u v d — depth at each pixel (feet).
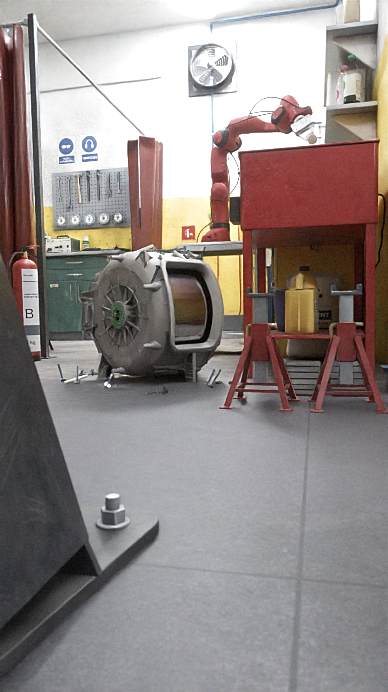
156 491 2.731
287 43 17.163
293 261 10.019
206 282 6.989
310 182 6.797
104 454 3.463
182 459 3.313
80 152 18.996
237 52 17.532
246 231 7.040
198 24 17.743
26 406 1.660
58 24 17.753
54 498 1.658
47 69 19.039
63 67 18.901
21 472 1.538
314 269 9.945
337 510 2.429
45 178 19.373
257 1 16.639
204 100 17.889
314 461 3.217
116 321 6.906
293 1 16.674
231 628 1.542
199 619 1.590
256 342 5.110
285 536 2.161
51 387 6.665
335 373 5.839
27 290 10.202
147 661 1.403
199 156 18.069
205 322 6.951
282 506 2.491
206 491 2.717
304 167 6.800
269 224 6.951
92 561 1.756
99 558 1.882
